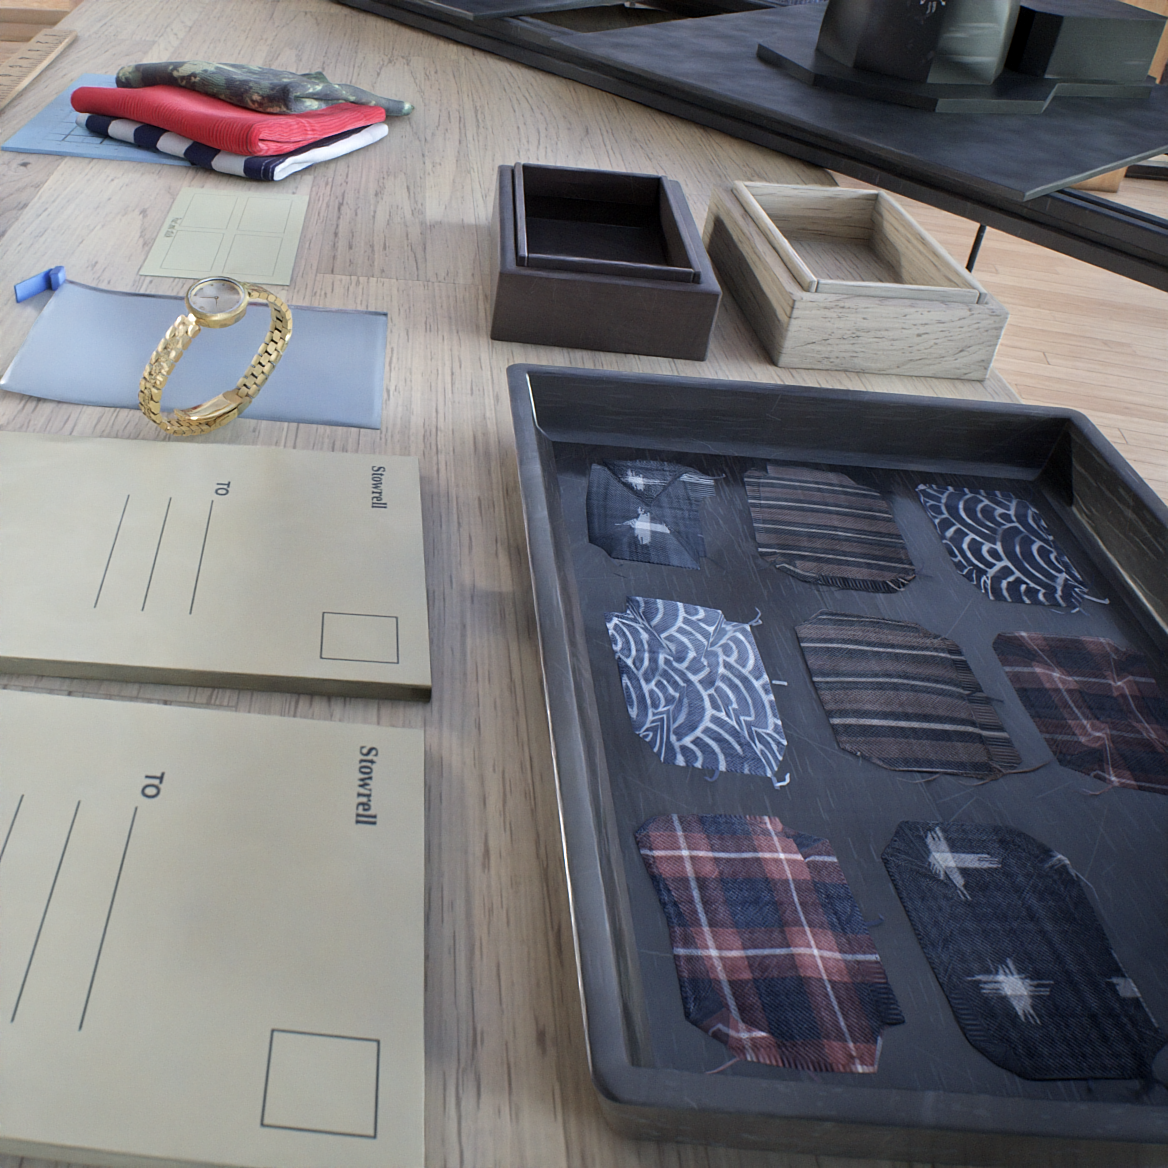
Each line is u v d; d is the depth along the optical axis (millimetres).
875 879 299
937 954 280
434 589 403
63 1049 254
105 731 333
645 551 414
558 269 548
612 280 539
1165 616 387
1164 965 279
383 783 321
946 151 726
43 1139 237
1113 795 325
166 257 627
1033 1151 229
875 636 378
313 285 606
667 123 874
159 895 288
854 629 381
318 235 662
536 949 287
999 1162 237
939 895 295
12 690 345
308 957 275
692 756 333
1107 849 309
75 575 391
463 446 481
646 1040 260
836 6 872
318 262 631
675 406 472
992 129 774
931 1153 236
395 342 556
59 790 315
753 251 588
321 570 398
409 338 560
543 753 342
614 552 412
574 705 316
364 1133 241
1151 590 396
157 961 273
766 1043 260
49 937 277
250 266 621
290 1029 260
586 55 903
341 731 337
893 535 426
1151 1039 262
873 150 736
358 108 792
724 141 843
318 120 759
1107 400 2170
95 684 359
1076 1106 225
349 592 389
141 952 275
